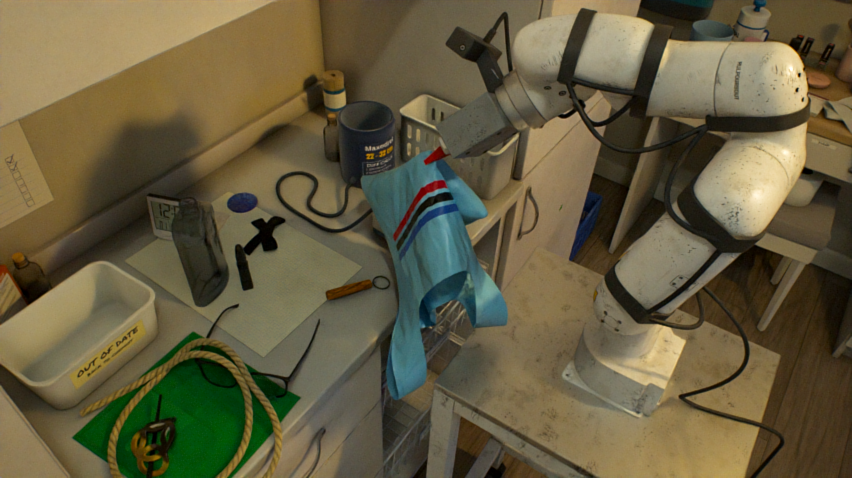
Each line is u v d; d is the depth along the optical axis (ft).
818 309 7.429
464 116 2.548
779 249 6.436
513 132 2.755
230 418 2.936
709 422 3.103
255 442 2.856
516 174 4.250
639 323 2.356
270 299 3.450
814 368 6.828
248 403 2.908
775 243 6.420
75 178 3.440
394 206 3.116
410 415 5.901
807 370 6.807
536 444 3.014
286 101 4.552
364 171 4.028
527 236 4.992
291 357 3.191
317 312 3.402
